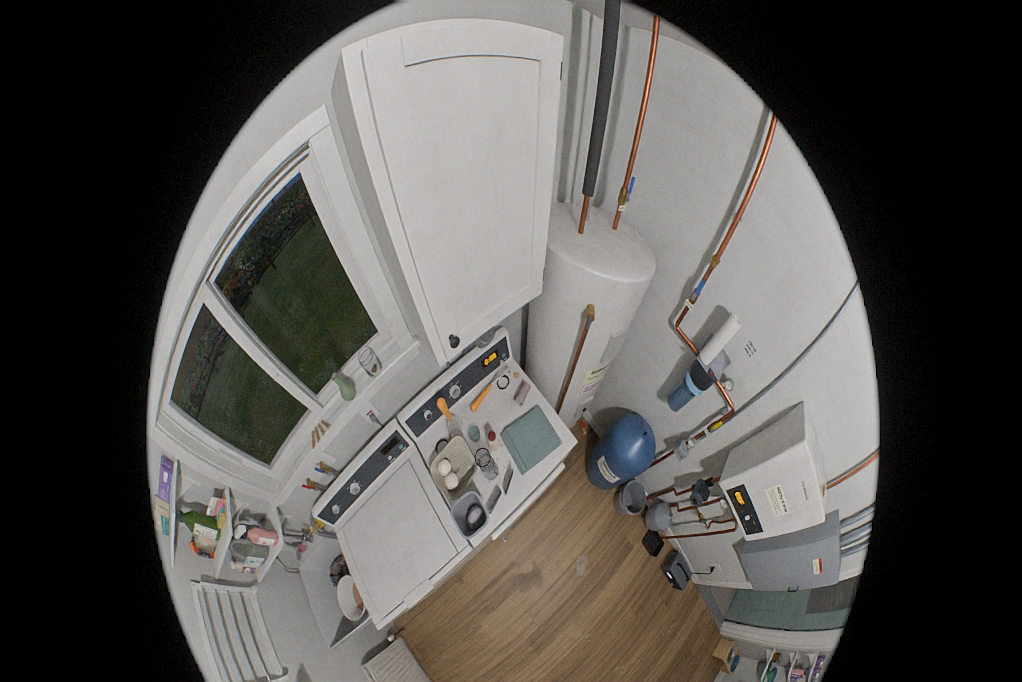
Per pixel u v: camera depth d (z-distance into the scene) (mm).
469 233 397
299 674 440
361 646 1037
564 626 1589
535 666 1478
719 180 299
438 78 115
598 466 1641
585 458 2030
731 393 734
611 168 644
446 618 1607
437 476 1033
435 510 1015
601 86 214
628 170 479
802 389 332
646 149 456
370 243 462
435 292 441
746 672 772
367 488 1022
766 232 243
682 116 226
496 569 1748
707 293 637
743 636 977
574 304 751
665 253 716
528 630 1586
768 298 370
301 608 746
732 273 479
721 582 1199
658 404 1252
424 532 979
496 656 1510
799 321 259
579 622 1594
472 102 178
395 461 1075
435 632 1561
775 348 422
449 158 248
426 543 964
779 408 484
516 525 1860
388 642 1326
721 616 1419
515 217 436
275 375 459
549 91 195
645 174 545
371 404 896
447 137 214
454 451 1090
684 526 1494
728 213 353
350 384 725
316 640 711
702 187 381
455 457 1084
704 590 1560
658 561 1716
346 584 1025
